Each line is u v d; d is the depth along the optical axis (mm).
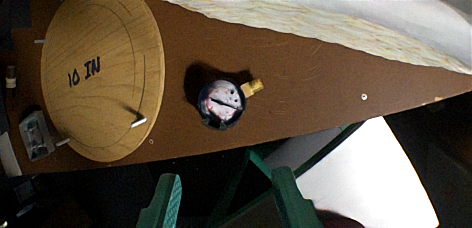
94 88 310
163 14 277
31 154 401
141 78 290
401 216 375
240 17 220
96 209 1682
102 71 301
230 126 265
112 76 299
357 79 248
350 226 372
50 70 328
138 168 1451
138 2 268
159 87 287
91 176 1591
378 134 355
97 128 325
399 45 129
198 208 1418
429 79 224
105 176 1547
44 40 309
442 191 818
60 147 377
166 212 108
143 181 1467
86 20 290
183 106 299
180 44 282
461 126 907
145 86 291
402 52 149
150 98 293
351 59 245
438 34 52
